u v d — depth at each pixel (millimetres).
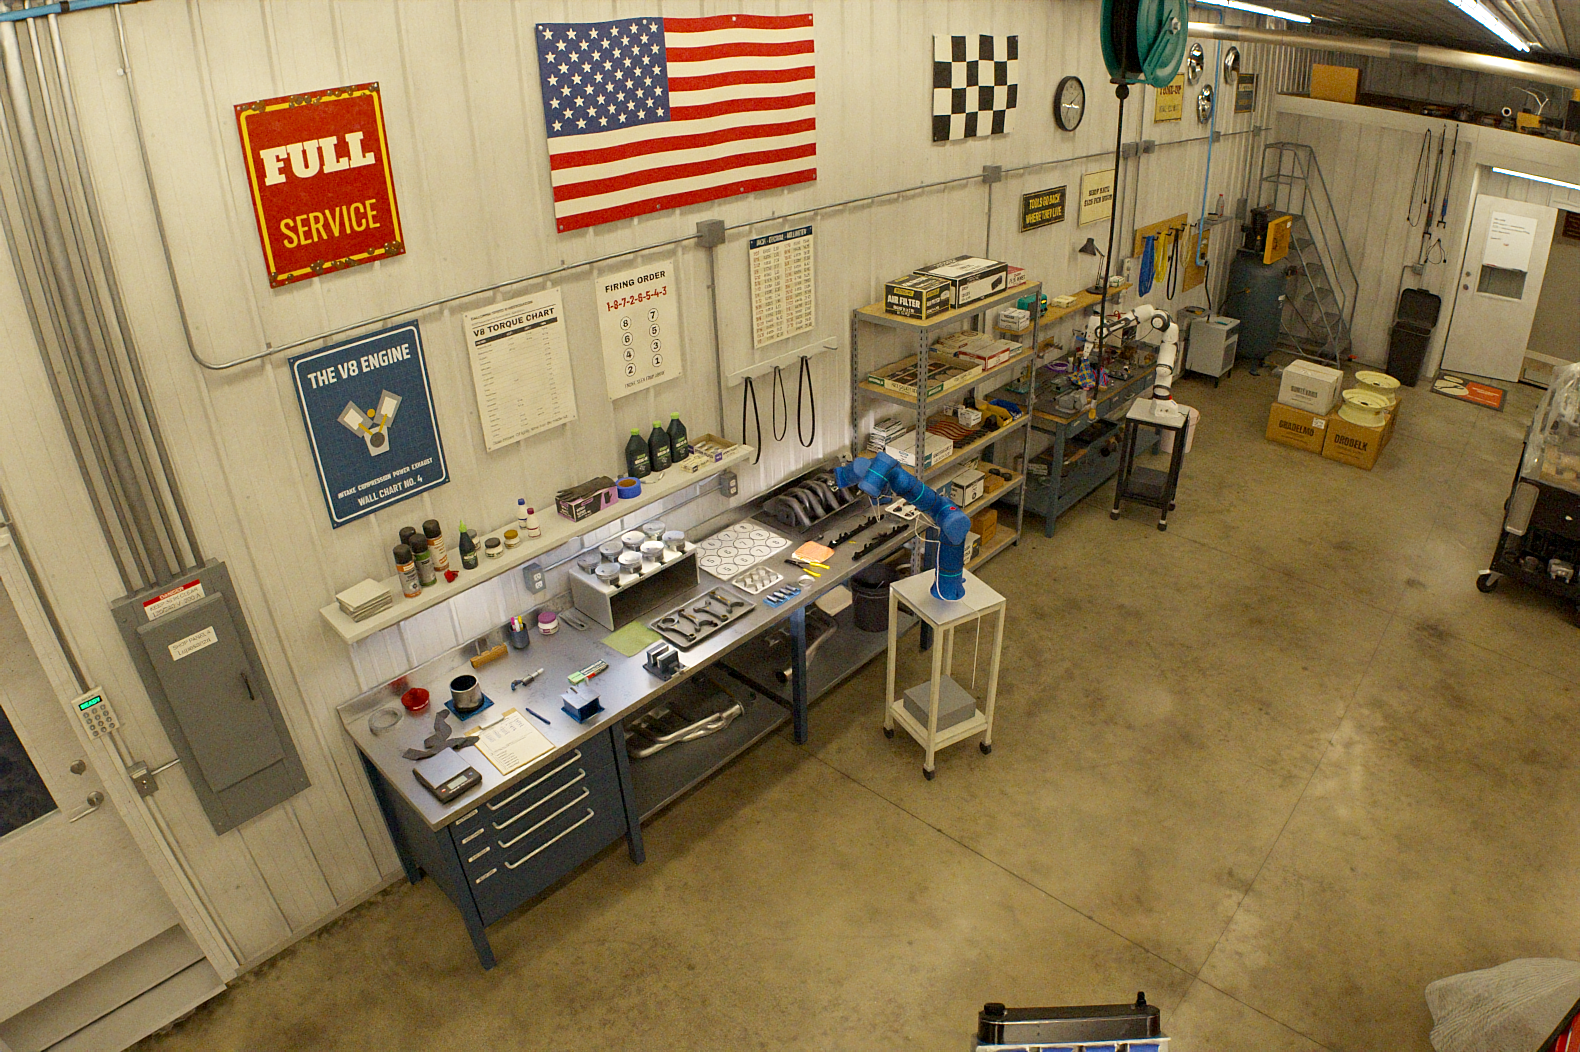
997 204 5790
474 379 3507
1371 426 7167
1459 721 4558
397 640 3638
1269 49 8698
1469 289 9001
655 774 4291
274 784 3280
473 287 3397
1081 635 5459
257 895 3462
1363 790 4199
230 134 2571
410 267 3185
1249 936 3545
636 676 3779
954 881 3929
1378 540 6283
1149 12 3167
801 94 4231
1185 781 4365
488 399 3582
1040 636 5468
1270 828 4052
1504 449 7631
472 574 3505
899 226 5113
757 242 4361
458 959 3608
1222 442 7810
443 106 3059
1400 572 5899
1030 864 3986
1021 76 5545
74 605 2647
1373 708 4719
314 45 2657
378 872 3876
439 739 3448
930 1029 3304
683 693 4806
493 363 3546
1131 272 7615
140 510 2661
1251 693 4909
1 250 2185
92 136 2272
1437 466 7332
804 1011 3398
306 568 3251
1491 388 8999
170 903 3346
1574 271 9231
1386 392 7473
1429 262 8716
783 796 4420
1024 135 5773
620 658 3887
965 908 3798
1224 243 9148
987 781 4452
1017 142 5739
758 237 4385
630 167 3691
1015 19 5312
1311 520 6570
